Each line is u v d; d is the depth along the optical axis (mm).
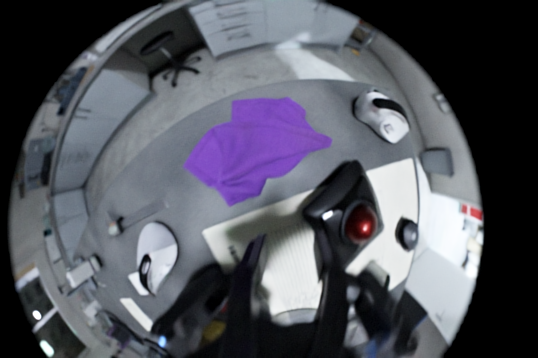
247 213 173
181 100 798
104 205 206
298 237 174
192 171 163
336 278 57
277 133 127
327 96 108
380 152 118
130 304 313
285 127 124
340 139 127
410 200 123
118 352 902
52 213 476
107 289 335
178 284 229
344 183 117
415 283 676
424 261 720
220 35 274
